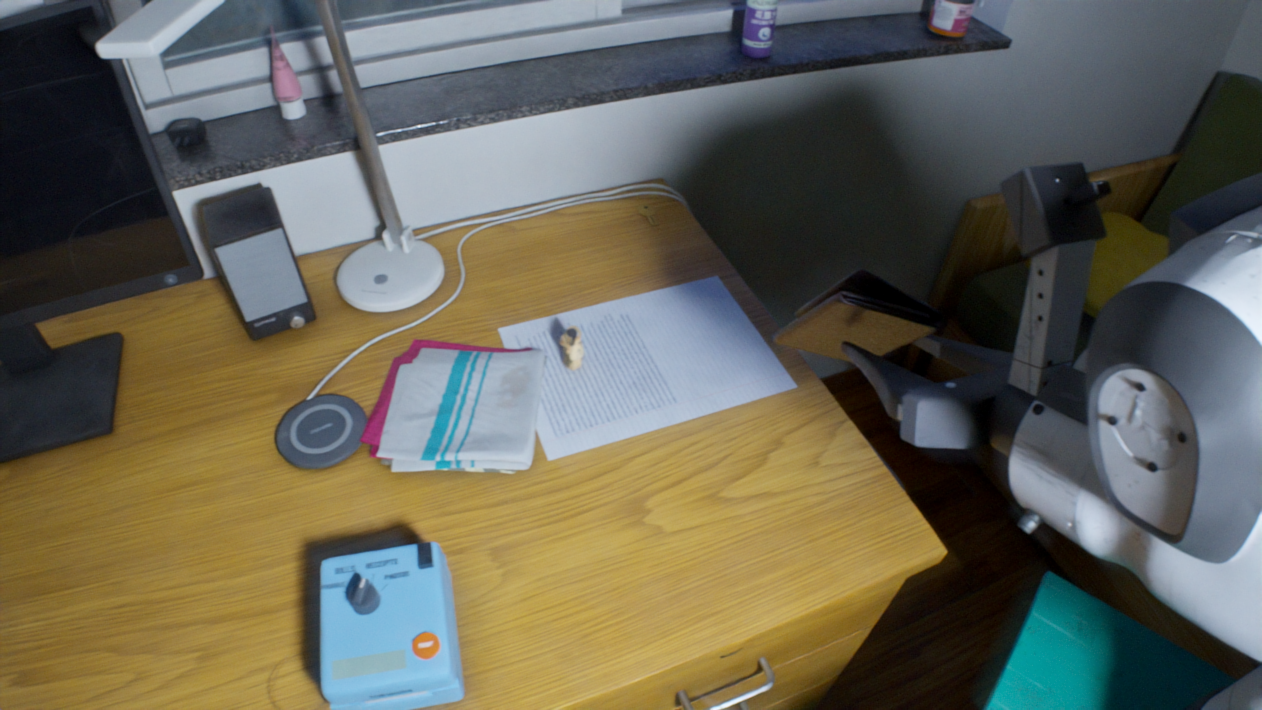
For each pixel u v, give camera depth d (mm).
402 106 967
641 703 729
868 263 1525
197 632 625
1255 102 1342
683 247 1028
